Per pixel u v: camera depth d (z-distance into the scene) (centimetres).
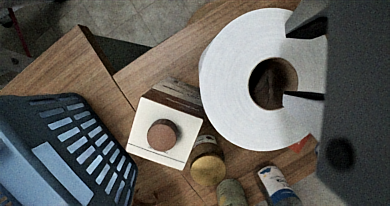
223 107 15.0
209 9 57.5
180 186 43.3
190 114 19.0
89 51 35.4
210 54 14.0
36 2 92.3
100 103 38.0
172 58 36.4
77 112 32.6
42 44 118.7
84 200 43.3
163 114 18.9
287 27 9.3
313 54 14.2
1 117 17.7
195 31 35.4
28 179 41.6
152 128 17.3
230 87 14.7
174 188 43.4
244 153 41.8
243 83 14.6
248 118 15.3
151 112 18.8
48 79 36.4
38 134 21.8
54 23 115.8
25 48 82.3
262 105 16.5
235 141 15.7
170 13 118.0
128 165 41.2
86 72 36.4
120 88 37.5
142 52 70.5
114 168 32.9
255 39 13.9
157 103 18.6
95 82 36.9
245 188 44.1
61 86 36.8
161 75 37.1
